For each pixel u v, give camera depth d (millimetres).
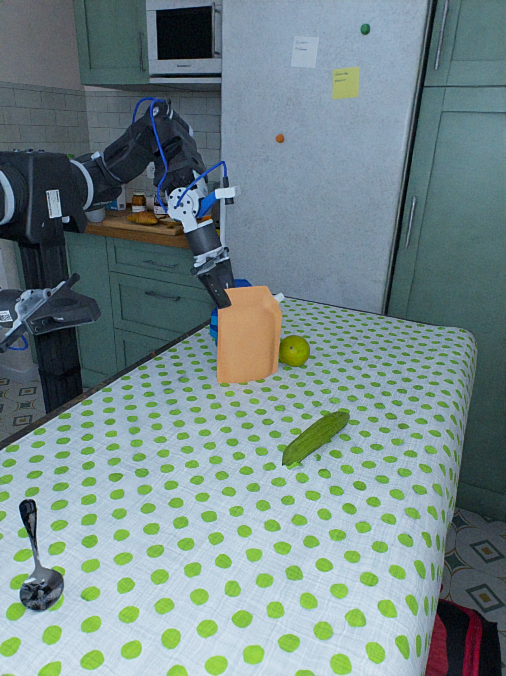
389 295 1631
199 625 494
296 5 1334
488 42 1245
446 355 1112
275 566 565
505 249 1393
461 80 1292
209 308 1935
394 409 898
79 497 658
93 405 875
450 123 1345
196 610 509
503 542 1665
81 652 464
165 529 611
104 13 1961
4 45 2082
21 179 836
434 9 1300
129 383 953
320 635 487
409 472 719
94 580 539
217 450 766
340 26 1304
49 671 448
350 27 1295
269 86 1443
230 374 957
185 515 634
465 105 1308
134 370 1004
